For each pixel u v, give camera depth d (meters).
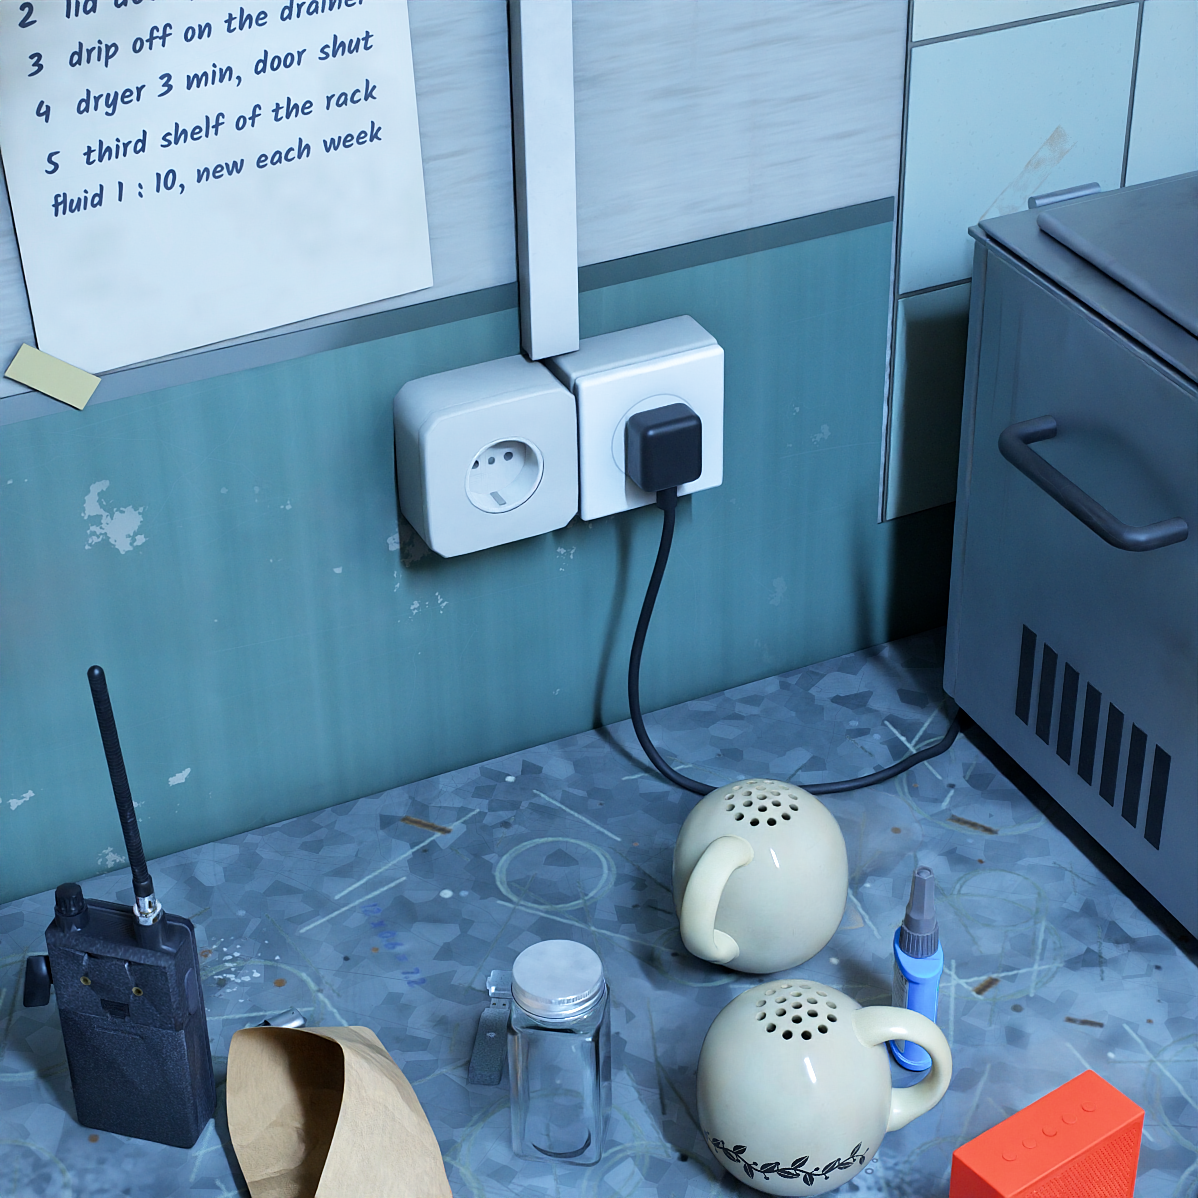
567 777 1.464
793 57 1.334
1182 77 1.450
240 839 1.422
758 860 1.270
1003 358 1.341
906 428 1.491
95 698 1.078
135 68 1.178
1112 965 1.326
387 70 1.233
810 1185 1.166
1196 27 1.436
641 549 1.454
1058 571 1.345
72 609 1.310
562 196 1.295
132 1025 1.191
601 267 1.346
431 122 1.262
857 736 1.492
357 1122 1.150
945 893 1.375
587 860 1.403
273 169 1.233
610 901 1.374
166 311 1.246
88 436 1.265
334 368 1.306
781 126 1.353
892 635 1.574
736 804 1.288
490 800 1.448
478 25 1.246
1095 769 1.361
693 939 1.260
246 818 1.427
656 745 1.488
